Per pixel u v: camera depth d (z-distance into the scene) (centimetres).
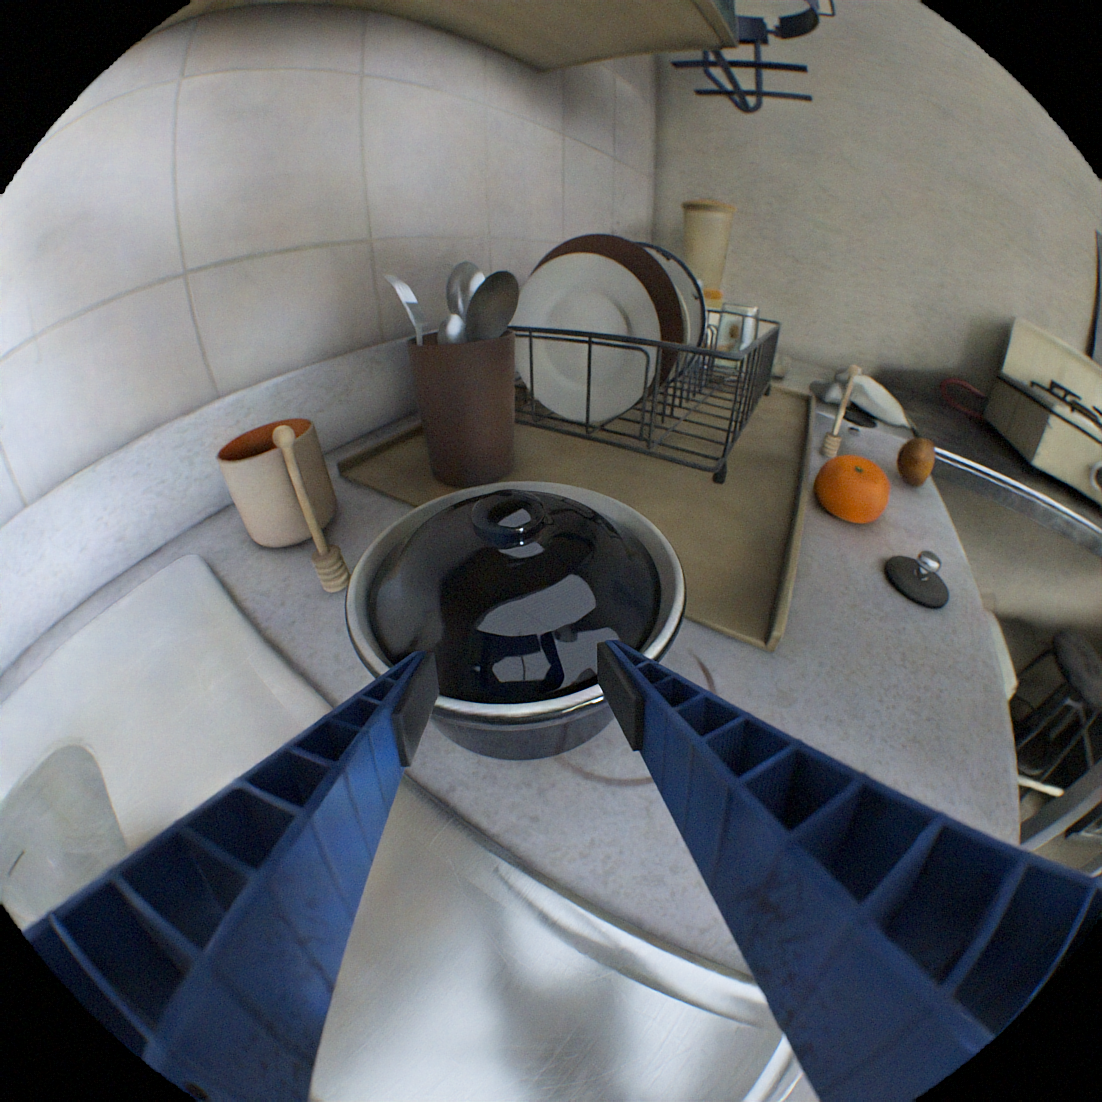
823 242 70.9
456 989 8.9
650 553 18.2
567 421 40.4
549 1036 7.7
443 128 35.8
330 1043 6.3
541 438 42.1
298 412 37.2
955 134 34.0
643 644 14.0
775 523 29.8
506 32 28.2
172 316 23.7
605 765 16.2
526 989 9.0
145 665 18.1
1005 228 40.6
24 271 9.0
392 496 33.5
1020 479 41.6
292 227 29.1
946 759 14.1
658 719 5.9
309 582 25.3
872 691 18.1
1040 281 41.0
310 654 20.6
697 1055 6.6
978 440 54.0
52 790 11.3
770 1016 7.3
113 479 22.9
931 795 12.9
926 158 43.6
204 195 20.4
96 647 18.5
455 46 28.8
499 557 14.2
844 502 29.2
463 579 13.5
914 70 27.5
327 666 20.0
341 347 40.1
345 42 19.6
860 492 28.2
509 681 12.2
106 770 12.4
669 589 15.9
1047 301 42.2
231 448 26.4
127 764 13.0
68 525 20.0
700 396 55.8
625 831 13.9
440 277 47.3
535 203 55.0
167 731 15.1
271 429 28.9
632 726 6.7
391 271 41.1
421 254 43.3
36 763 10.6
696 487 34.1
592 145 58.9
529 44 31.8
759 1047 6.4
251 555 27.6
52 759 11.8
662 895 11.8
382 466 37.7
